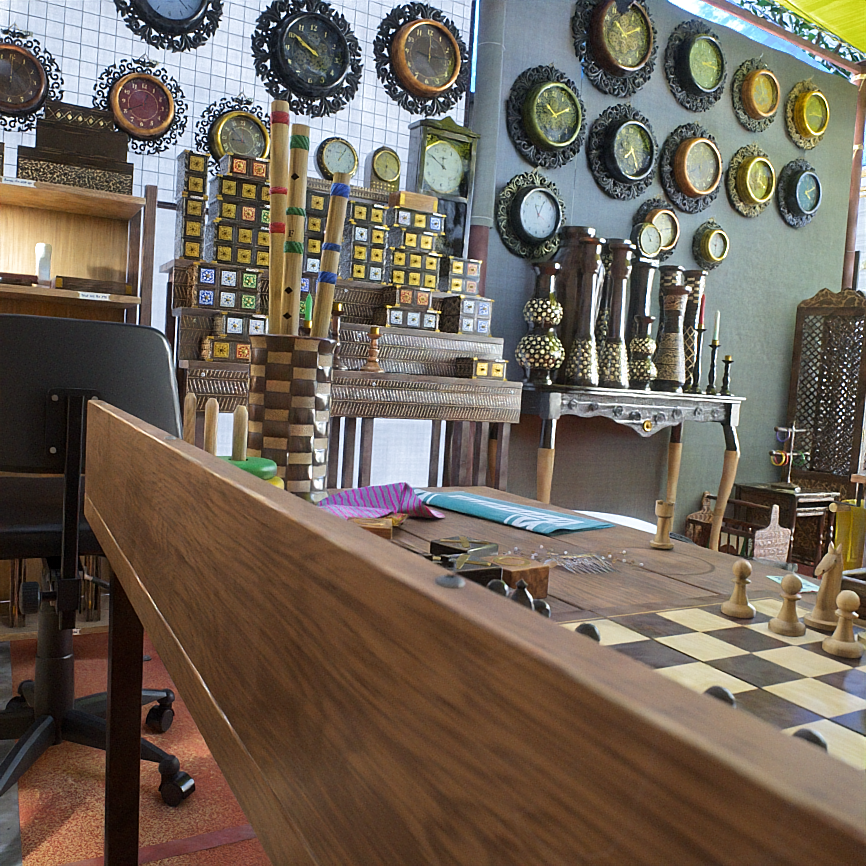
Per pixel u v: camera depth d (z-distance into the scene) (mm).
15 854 1341
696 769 107
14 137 2276
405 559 202
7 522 1428
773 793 96
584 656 138
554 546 710
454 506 855
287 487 818
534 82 3107
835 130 4148
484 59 2963
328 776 222
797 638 400
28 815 1465
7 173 2276
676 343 3173
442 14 2933
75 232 2358
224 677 321
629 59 3315
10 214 2265
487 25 2953
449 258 2760
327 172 2660
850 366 3953
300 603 244
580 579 594
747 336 3940
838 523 1847
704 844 105
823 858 90
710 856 104
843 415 3883
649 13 3419
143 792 1580
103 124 2163
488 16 2950
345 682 213
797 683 336
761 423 4059
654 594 564
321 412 833
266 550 275
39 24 2276
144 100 2375
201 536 360
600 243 2892
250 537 292
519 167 3154
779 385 4104
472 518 826
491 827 150
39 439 1360
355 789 205
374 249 2608
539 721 138
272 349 808
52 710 1589
